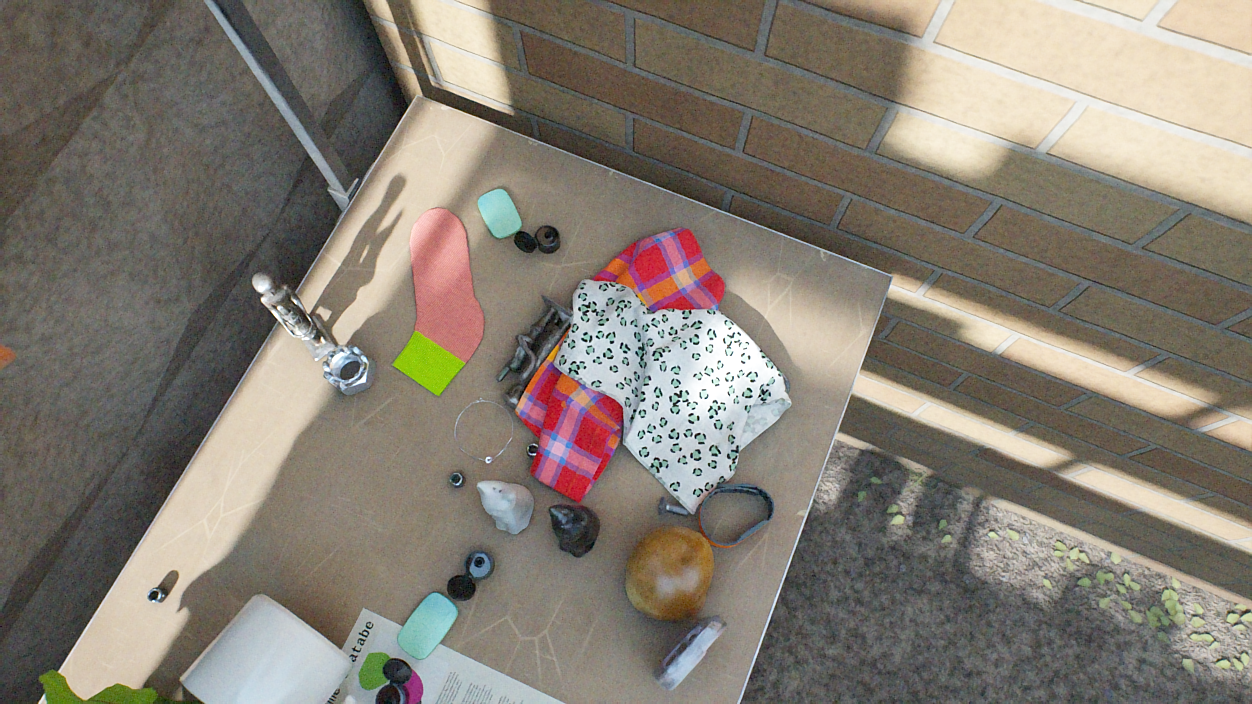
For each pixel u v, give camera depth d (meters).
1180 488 1.191
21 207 0.677
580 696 0.782
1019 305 0.930
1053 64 0.617
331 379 0.859
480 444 0.861
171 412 0.955
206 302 0.904
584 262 0.929
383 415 0.871
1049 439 1.224
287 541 0.829
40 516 0.802
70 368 0.778
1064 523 1.533
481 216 0.948
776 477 0.850
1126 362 0.947
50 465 0.803
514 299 0.914
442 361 0.888
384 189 0.959
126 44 0.707
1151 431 1.072
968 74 0.659
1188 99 0.597
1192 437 1.042
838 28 0.671
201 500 0.842
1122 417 1.069
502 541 0.829
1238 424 0.969
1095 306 0.872
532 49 0.872
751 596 0.812
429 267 0.924
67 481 0.829
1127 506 1.334
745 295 0.916
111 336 0.797
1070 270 0.834
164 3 0.726
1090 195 0.726
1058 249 0.811
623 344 0.879
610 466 0.854
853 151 0.804
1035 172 0.728
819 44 0.695
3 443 0.742
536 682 0.786
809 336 0.900
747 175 0.918
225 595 0.812
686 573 0.750
